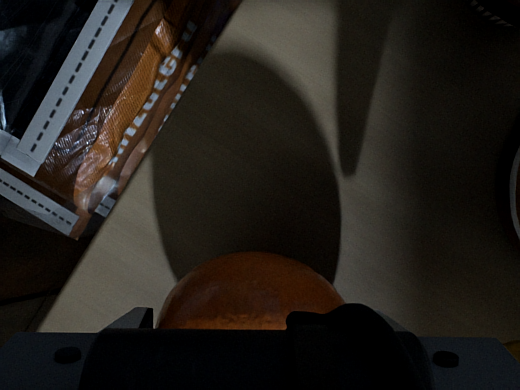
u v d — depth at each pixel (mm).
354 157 289
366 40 286
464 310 291
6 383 145
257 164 291
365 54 286
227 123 290
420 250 290
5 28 434
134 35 575
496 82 284
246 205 292
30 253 1179
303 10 286
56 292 1182
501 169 276
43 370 152
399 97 286
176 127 291
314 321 159
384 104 287
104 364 122
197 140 291
